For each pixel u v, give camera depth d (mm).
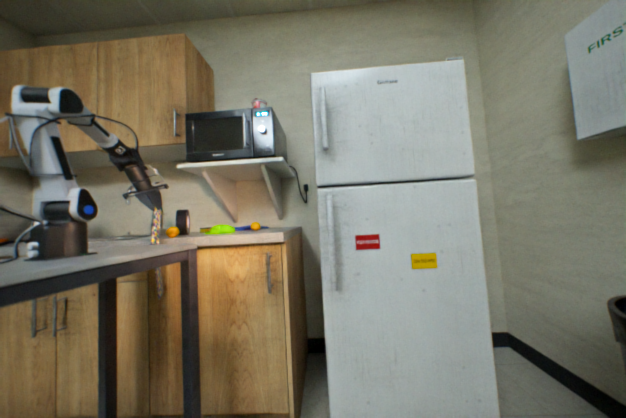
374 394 696
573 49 791
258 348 823
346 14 1493
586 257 902
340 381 703
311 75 766
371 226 726
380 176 734
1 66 1239
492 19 1303
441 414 683
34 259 464
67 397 848
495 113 1323
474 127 1410
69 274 380
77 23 1511
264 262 840
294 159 1455
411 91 744
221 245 852
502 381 1063
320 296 1397
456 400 683
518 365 1164
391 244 719
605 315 851
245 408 813
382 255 719
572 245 950
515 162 1206
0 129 1218
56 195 492
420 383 691
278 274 835
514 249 1246
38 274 342
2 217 1194
